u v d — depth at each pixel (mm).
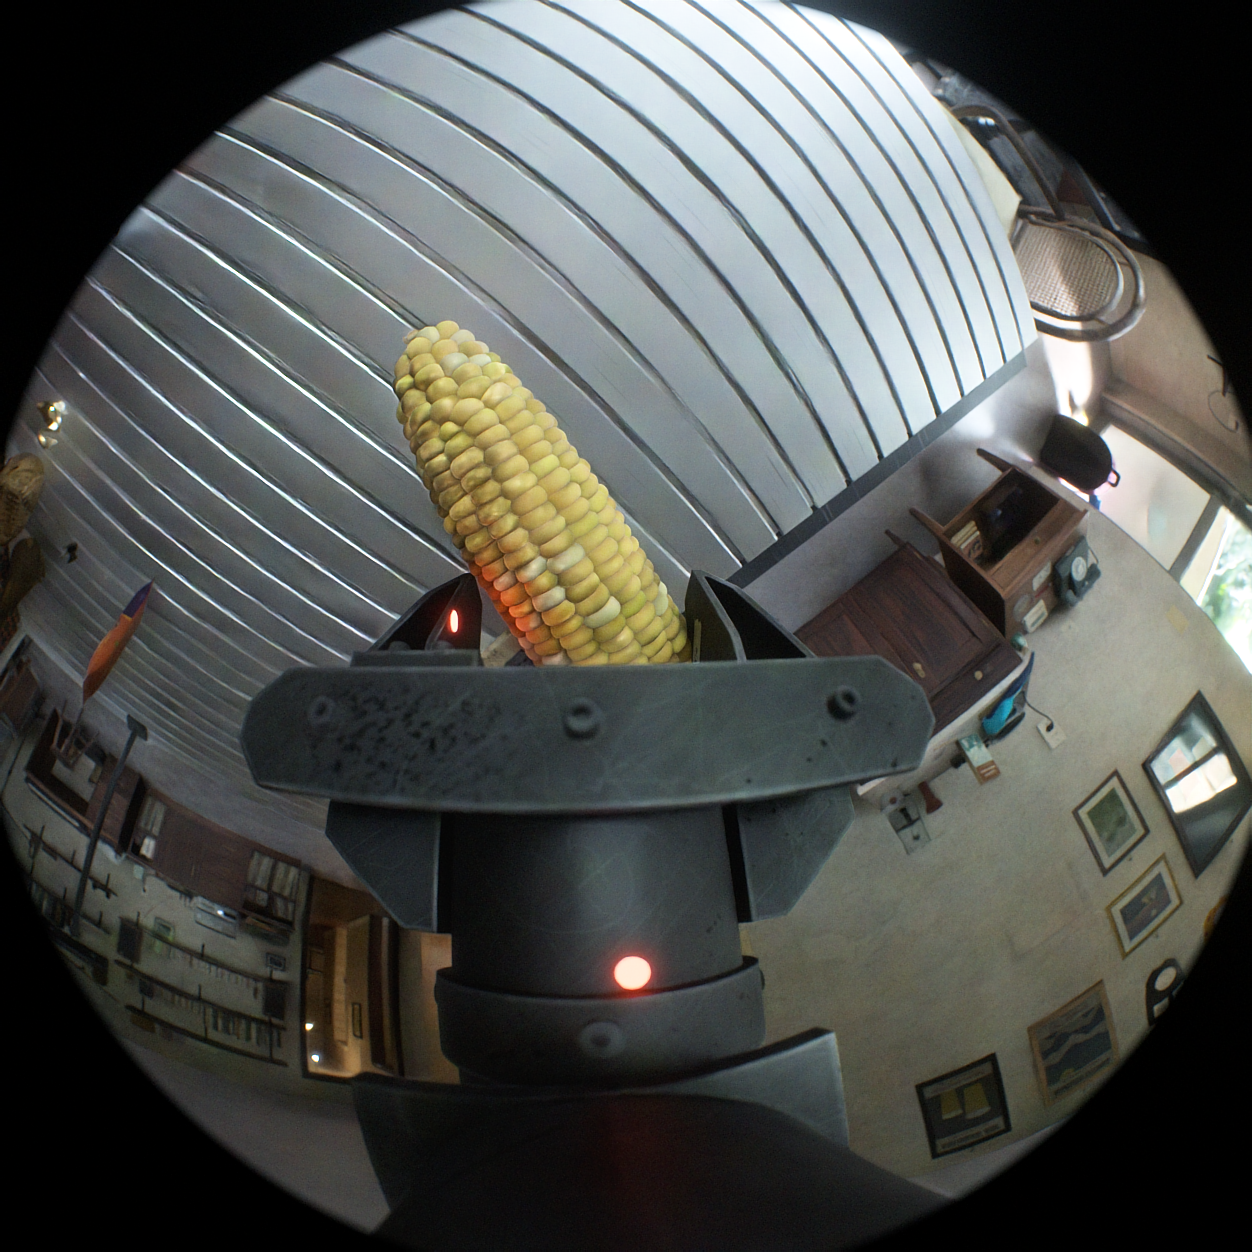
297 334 237
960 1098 493
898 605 1379
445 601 116
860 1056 881
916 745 55
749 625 119
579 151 186
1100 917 550
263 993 1824
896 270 270
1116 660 878
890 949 1092
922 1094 603
